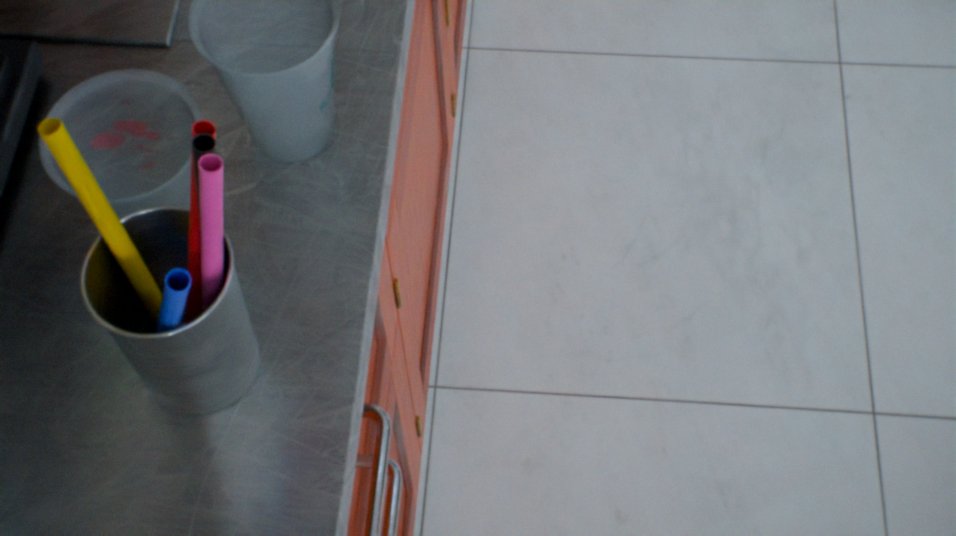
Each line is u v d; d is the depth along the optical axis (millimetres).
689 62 1986
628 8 2045
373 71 902
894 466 1641
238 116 883
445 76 1621
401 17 927
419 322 1512
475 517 1613
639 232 1827
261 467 750
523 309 1765
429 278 1605
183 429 763
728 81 1966
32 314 805
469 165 1892
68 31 915
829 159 1888
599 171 1883
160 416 768
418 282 1475
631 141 1910
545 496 1626
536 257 1808
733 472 1639
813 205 1847
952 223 1828
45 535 731
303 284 813
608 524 1606
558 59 1993
